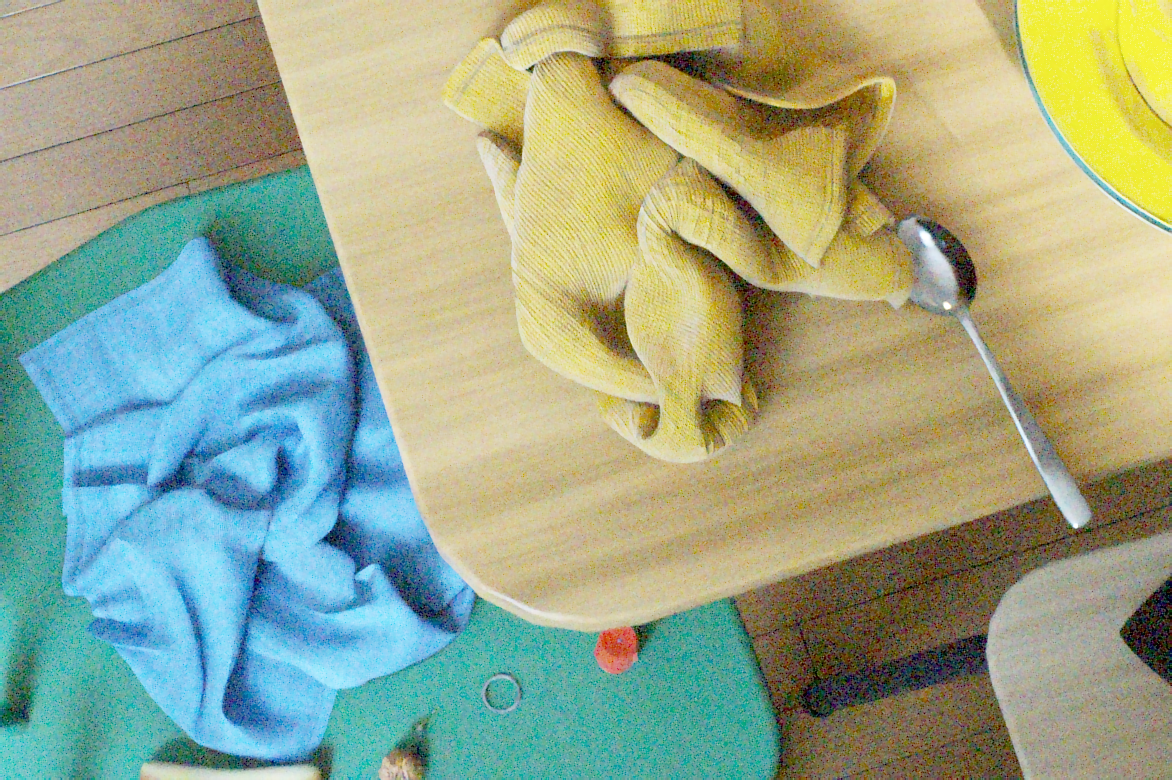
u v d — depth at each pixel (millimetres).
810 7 920
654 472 869
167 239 1197
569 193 851
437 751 1132
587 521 863
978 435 876
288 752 1123
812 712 1580
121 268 1192
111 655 1140
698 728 1138
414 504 1147
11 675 1136
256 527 1117
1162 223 878
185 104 1704
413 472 867
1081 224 899
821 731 1594
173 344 1168
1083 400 881
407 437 870
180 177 1689
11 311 1185
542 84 867
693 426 834
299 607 1136
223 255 1196
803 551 863
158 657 1136
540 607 854
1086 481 887
